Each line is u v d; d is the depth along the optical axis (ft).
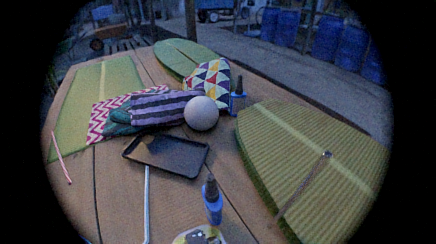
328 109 5.338
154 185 0.869
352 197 0.649
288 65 8.523
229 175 0.916
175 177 0.909
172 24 21.530
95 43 11.318
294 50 10.873
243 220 0.731
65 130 1.220
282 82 6.910
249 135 0.992
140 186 0.862
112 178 0.895
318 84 6.806
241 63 8.721
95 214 0.728
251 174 0.891
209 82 1.406
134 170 0.942
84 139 1.139
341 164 0.794
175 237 0.669
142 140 1.136
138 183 0.876
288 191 0.705
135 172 0.932
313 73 7.745
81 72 2.272
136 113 1.032
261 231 0.685
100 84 1.879
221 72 1.371
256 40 12.969
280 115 1.135
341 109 5.337
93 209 0.743
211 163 0.981
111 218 0.717
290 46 11.606
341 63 8.357
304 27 14.772
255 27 18.294
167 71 2.042
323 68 8.336
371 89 6.615
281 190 0.710
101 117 1.330
